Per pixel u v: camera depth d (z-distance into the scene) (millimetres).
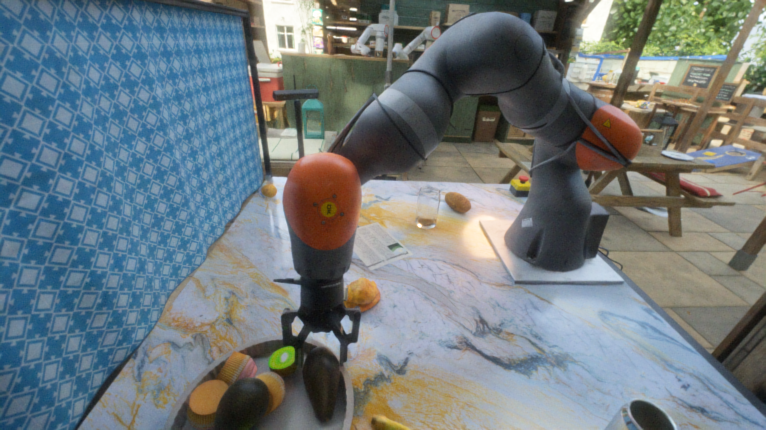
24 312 411
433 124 503
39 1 416
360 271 841
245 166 1135
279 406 524
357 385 566
